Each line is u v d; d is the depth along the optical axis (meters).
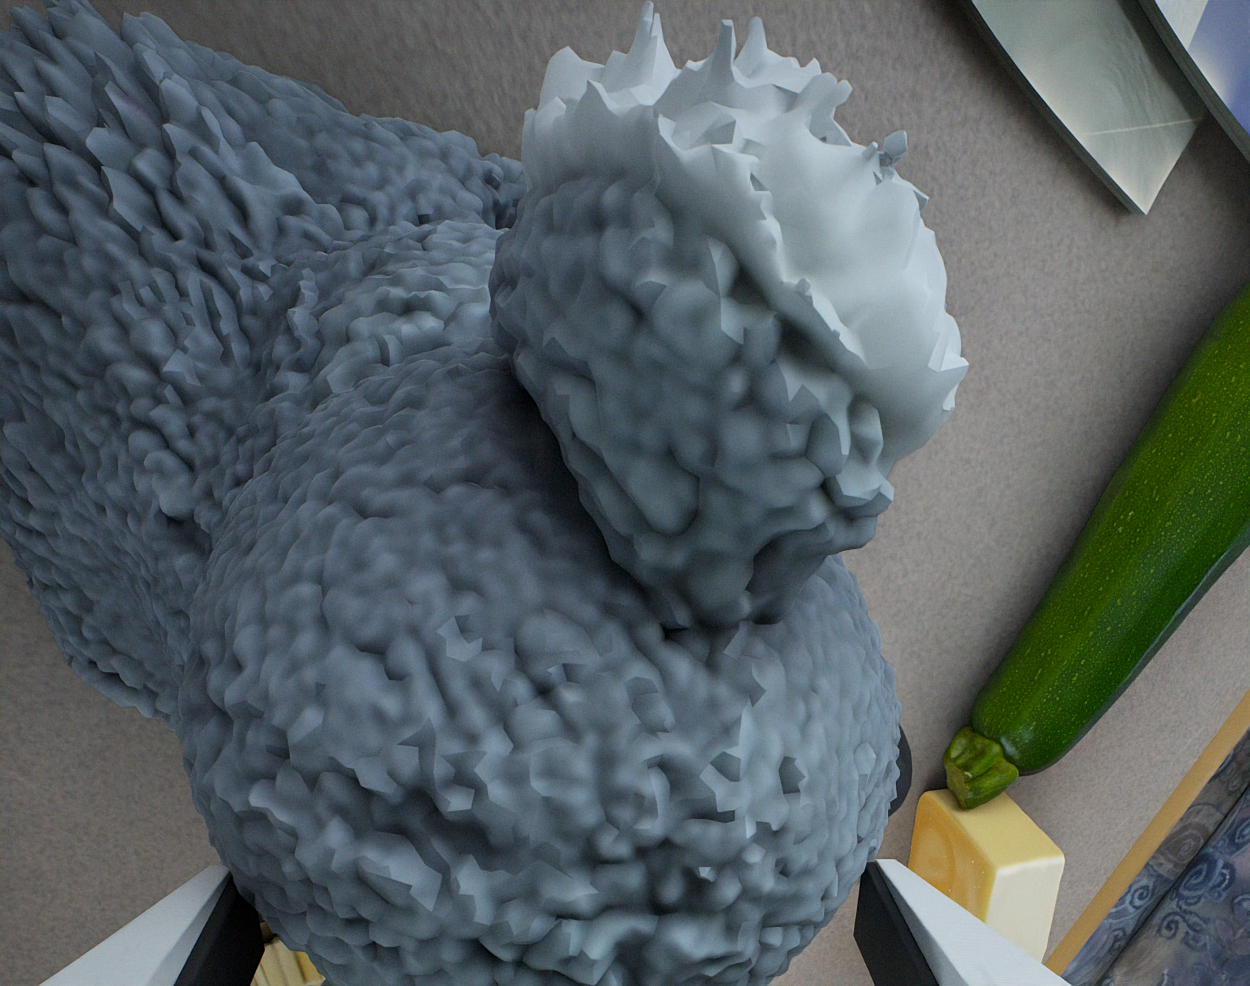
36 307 0.159
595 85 0.083
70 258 0.156
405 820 0.105
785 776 0.111
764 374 0.085
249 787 0.109
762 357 0.084
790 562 0.101
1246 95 0.253
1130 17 0.239
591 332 0.087
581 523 0.107
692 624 0.105
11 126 0.159
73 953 0.275
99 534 0.171
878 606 0.311
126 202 0.157
